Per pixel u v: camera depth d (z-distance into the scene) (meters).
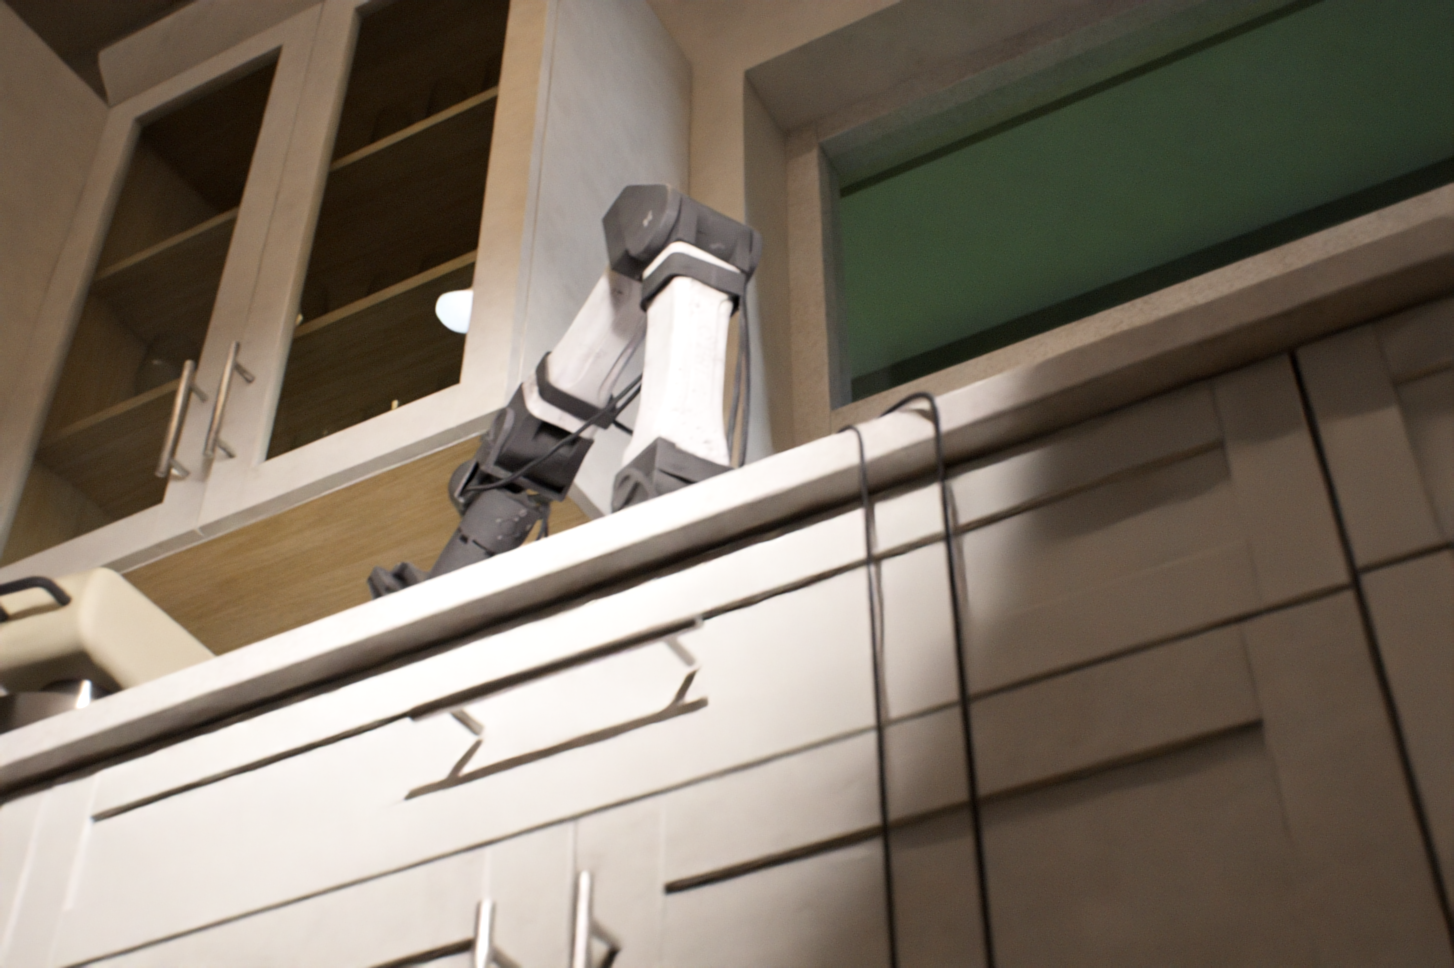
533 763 1.121
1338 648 0.906
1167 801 0.908
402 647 1.236
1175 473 1.025
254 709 1.279
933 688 1.010
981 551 1.058
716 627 1.123
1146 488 1.028
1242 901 0.859
